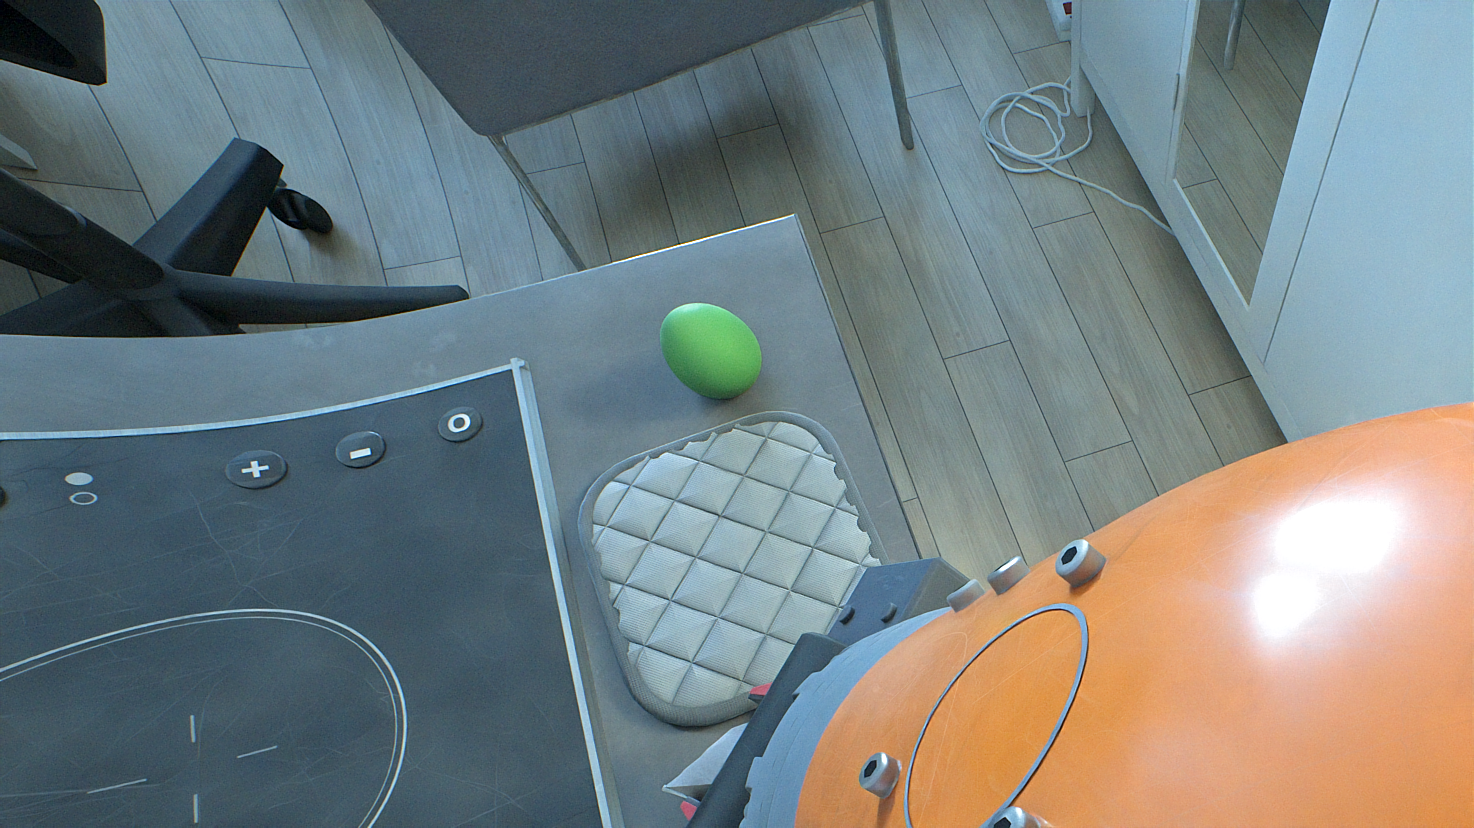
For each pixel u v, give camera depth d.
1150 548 0.095
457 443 0.434
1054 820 0.078
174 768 0.377
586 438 0.442
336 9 1.804
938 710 0.109
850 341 1.579
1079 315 1.607
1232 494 0.093
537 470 0.429
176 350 0.453
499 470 0.429
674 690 0.386
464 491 0.425
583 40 1.292
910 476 1.485
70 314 1.386
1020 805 0.082
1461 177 0.853
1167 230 1.675
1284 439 1.521
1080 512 1.466
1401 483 0.076
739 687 0.387
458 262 1.627
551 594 0.407
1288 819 0.062
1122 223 1.684
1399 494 0.075
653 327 0.467
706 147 1.739
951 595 0.142
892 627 0.184
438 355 0.458
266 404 0.445
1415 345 1.009
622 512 0.415
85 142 1.658
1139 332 1.596
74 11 1.138
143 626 0.398
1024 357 1.573
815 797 0.141
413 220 1.657
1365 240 1.031
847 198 1.696
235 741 0.381
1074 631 0.093
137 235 1.607
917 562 0.261
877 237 1.663
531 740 0.383
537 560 0.413
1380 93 0.921
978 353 1.574
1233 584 0.079
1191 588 0.083
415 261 1.625
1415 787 0.058
